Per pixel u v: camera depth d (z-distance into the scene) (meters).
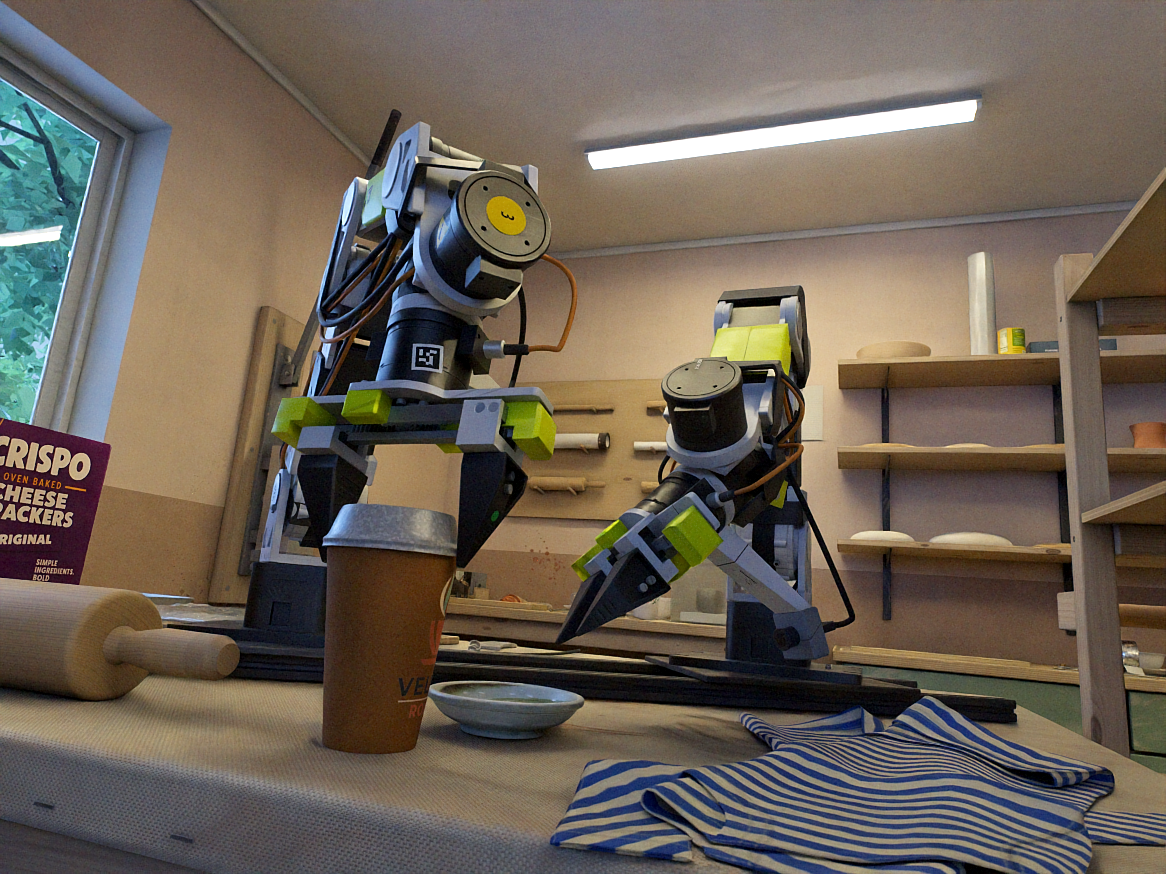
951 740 0.470
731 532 0.547
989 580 2.456
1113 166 2.387
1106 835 0.316
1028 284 2.624
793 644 0.550
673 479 0.541
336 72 2.235
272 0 1.976
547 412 0.419
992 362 2.348
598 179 2.691
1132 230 0.816
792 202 2.741
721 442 0.518
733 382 0.504
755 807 0.298
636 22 1.952
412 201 0.420
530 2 1.914
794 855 0.252
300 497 0.659
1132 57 1.937
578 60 2.106
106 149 1.904
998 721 0.716
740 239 3.004
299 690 0.559
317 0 1.963
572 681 0.639
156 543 1.866
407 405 0.429
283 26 2.066
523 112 2.352
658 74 2.136
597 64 2.116
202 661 0.425
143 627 0.478
